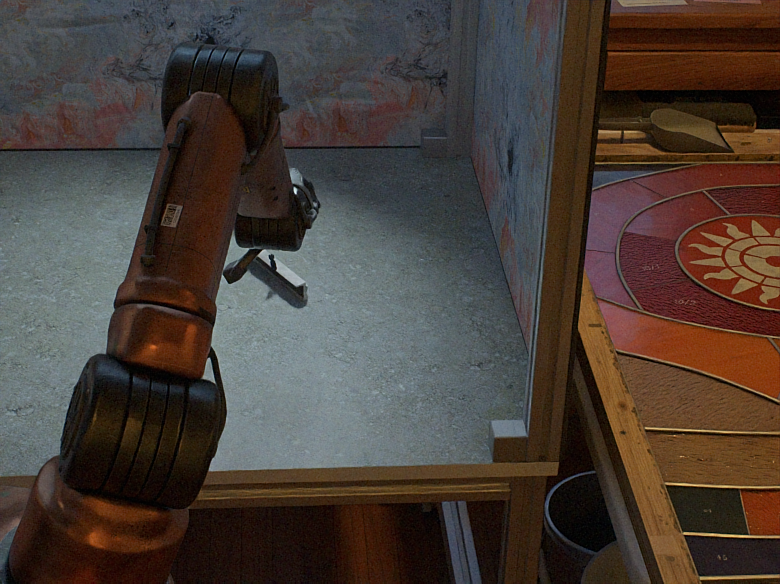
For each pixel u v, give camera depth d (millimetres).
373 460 1850
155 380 1263
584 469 3098
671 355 2034
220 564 2817
